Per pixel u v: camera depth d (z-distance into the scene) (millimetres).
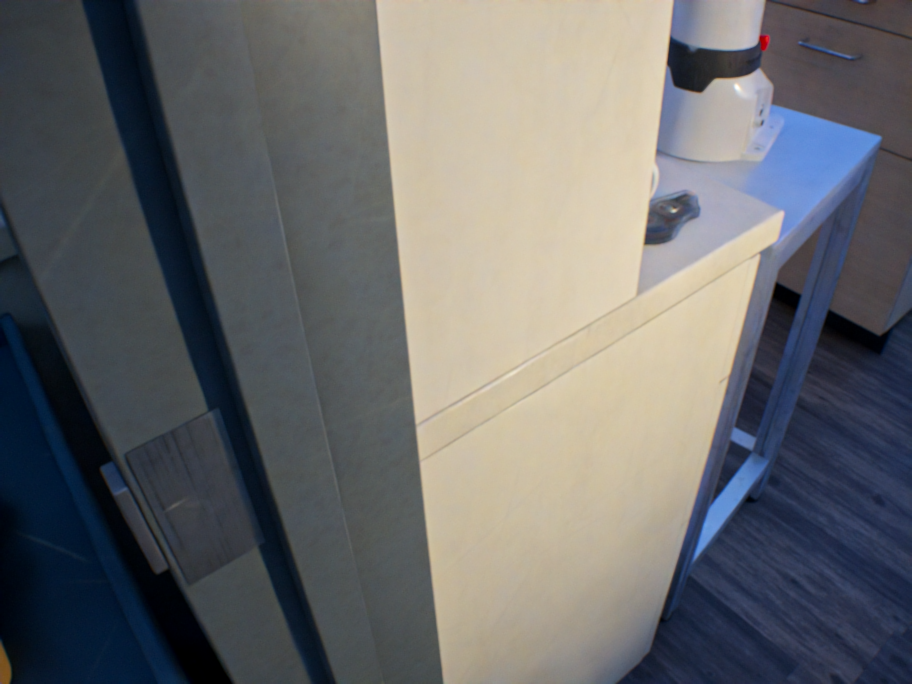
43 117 176
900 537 1366
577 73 393
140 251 211
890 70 1407
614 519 737
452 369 451
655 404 662
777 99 1647
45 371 696
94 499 488
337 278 265
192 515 274
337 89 227
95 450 777
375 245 269
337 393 294
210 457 266
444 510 523
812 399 1676
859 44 1436
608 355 563
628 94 429
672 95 912
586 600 806
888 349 1800
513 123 382
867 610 1252
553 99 391
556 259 463
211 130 194
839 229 1052
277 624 344
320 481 293
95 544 424
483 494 546
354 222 258
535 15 354
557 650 831
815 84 1555
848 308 1726
